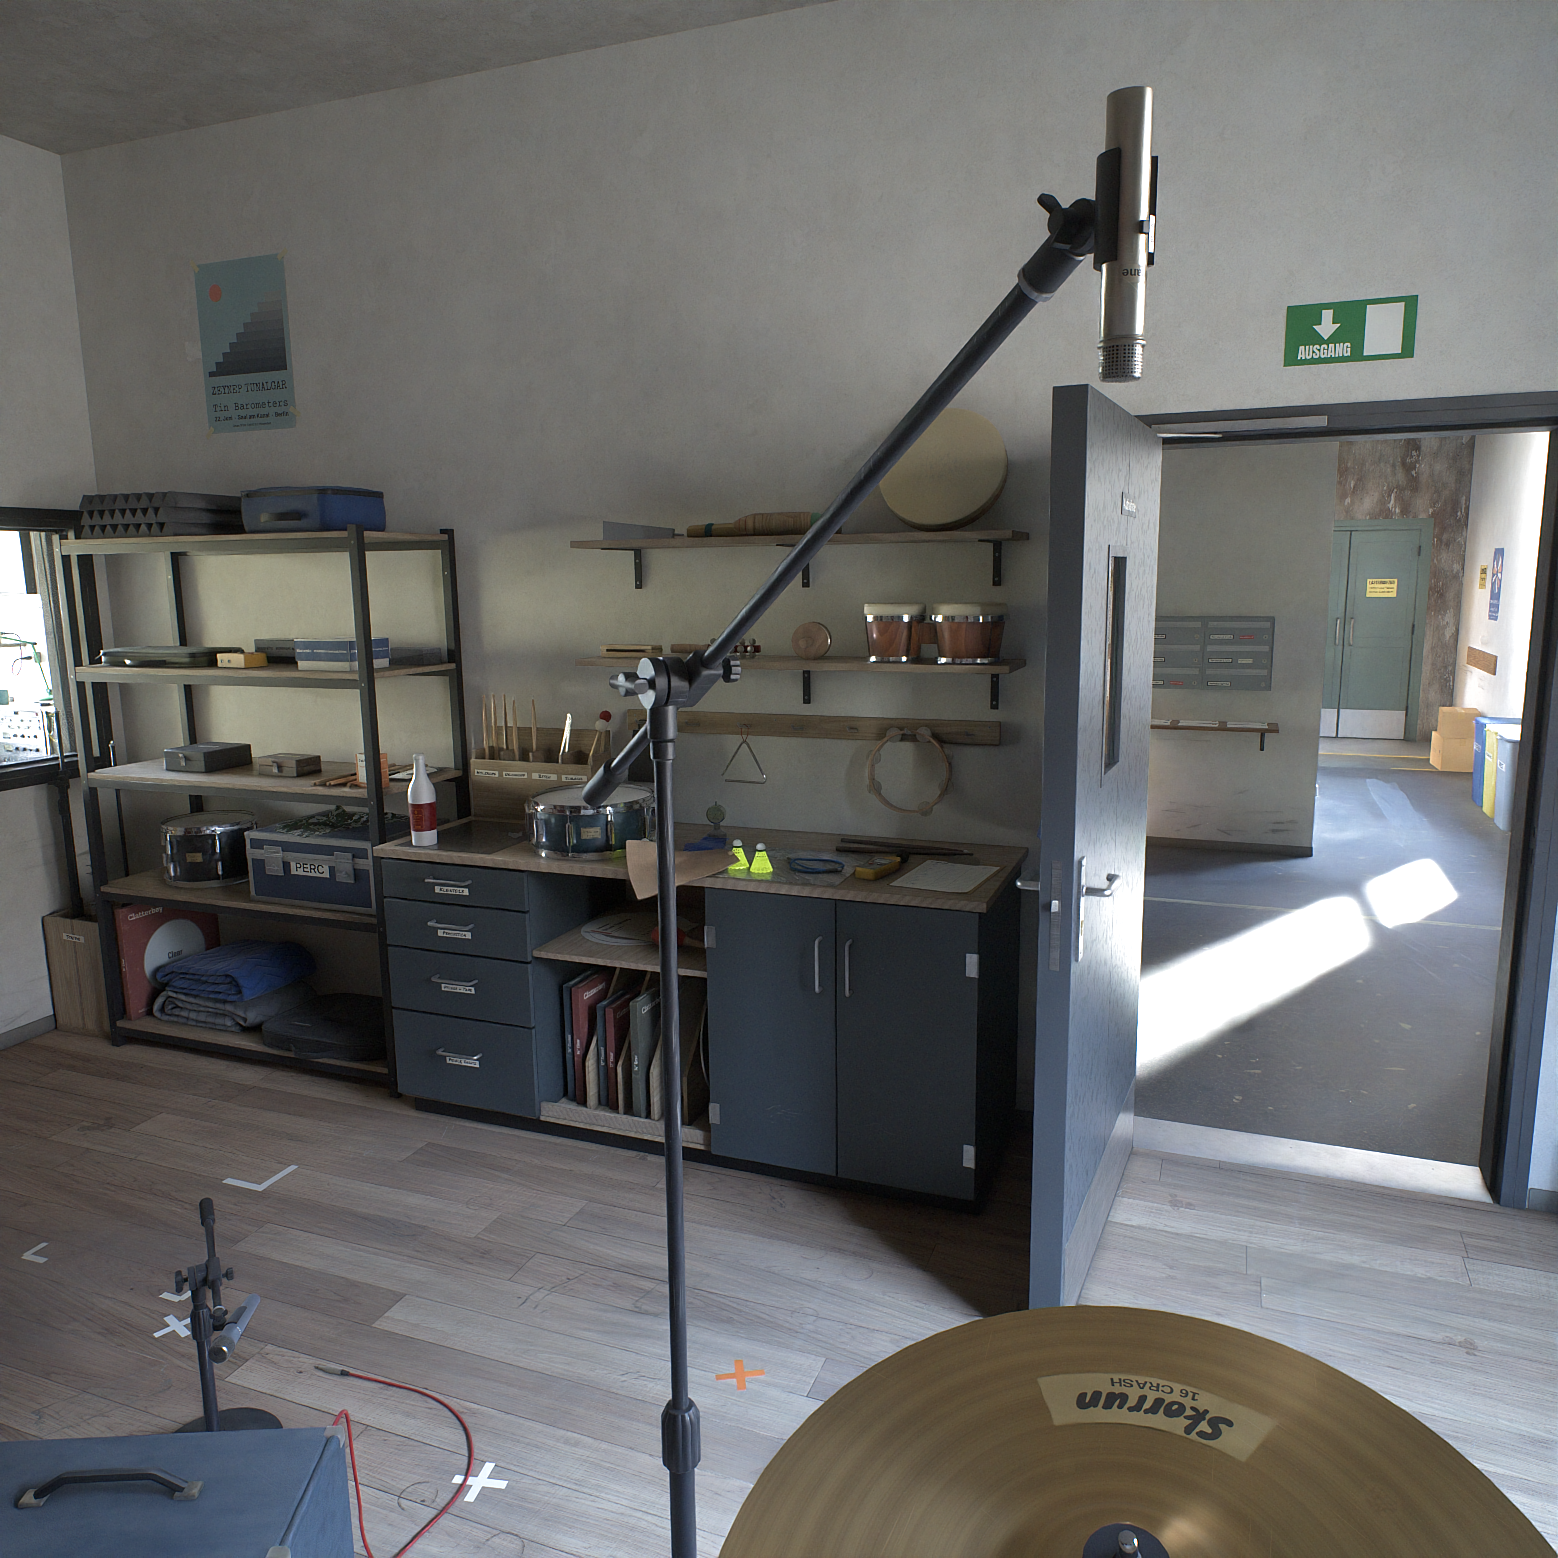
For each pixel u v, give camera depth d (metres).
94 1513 1.598
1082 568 2.274
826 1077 3.149
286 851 3.938
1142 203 0.537
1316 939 5.429
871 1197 3.238
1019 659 3.364
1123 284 0.542
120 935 4.288
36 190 4.304
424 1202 3.242
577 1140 3.587
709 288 3.548
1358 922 5.680
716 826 3.605
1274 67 2.920
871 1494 0.601
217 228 4.174
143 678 4.000
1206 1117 3.684
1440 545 11.145
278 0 3.233
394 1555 2.072
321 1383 2.518
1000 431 3.306
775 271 3.465
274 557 4.326
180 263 4.260
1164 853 7.106
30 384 4.320
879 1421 0.647
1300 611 6.778
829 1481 0.616
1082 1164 2.687
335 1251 3.012
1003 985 3.301
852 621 3.557
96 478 4.582
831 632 3.587
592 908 3.780
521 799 3.937
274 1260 2.975
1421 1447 0.591
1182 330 3.094
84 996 4.436
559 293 3.731
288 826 4.045
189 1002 4.309
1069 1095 2.485
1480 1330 2.642
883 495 3.299
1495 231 2.811
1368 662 11.530
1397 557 11.289
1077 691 2.316
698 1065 3.504
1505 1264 2.893
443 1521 2.145
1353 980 4.885
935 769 3.539
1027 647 3.378
